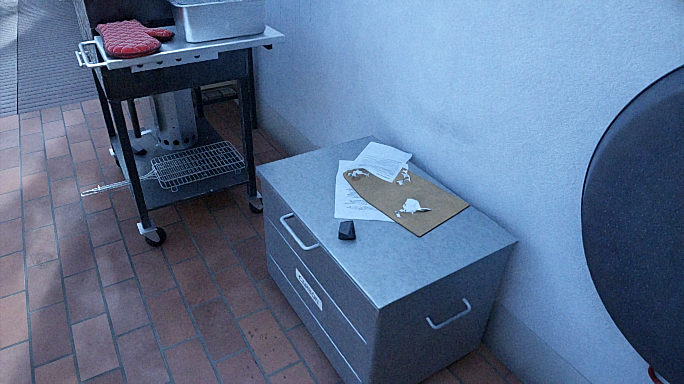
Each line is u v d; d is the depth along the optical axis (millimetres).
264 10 1220
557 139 996
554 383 1193
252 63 2383
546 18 935
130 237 1787
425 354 1172
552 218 1065
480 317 1243
